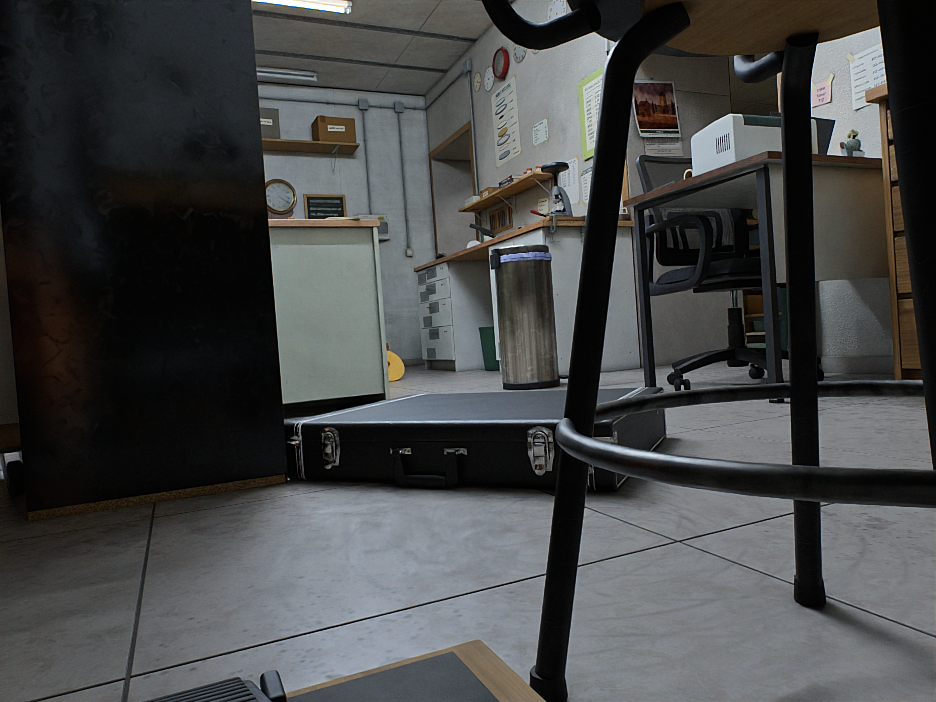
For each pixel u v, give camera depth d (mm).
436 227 6702
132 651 608
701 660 515
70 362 1164
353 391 2601
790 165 526
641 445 1257
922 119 257
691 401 572
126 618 682
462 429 1156
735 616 587
